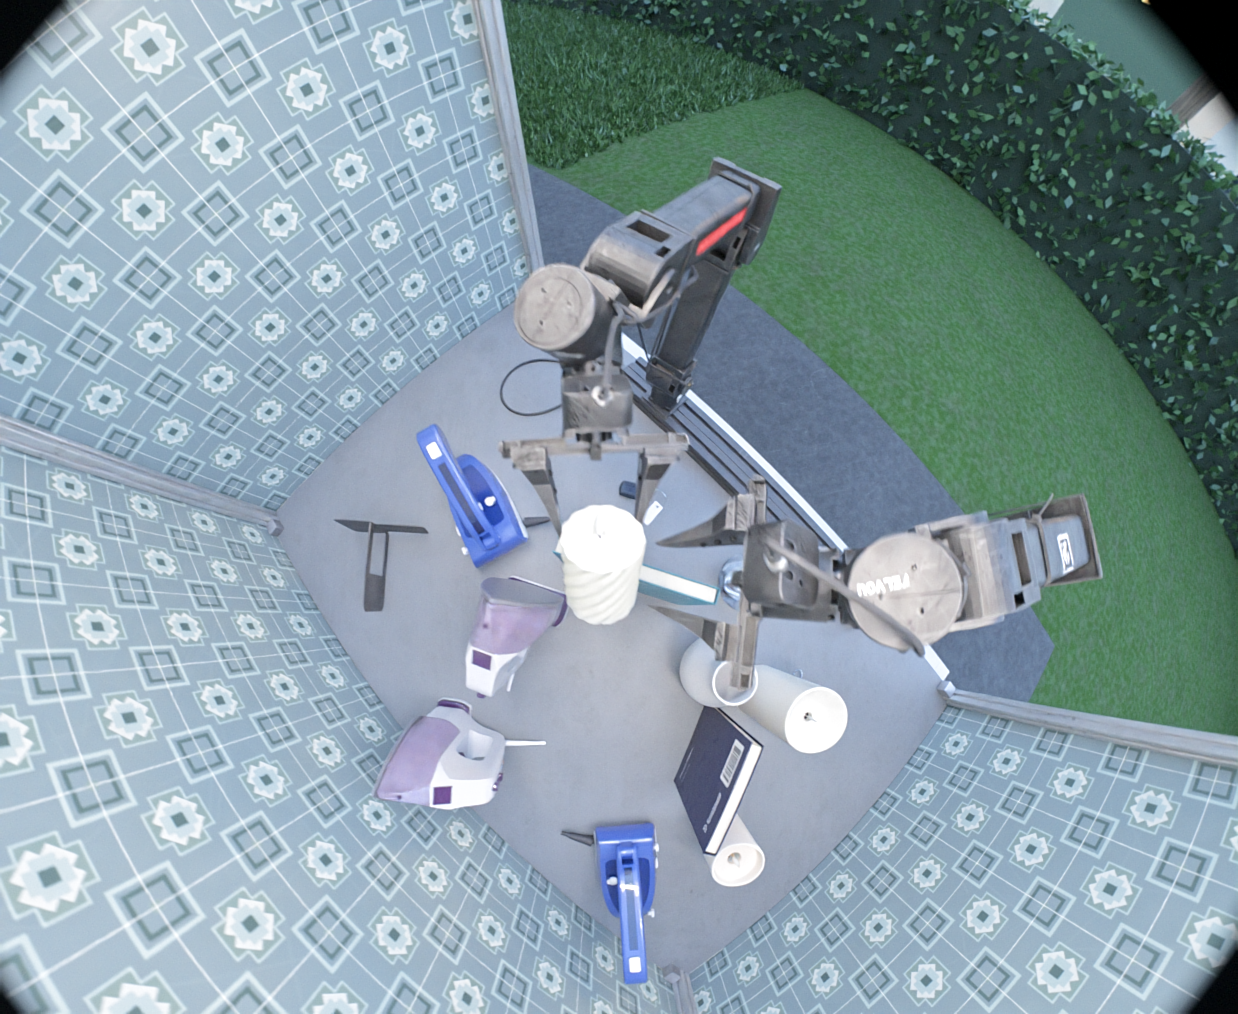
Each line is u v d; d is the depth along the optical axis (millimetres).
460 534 659
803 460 1629
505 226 653
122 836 157
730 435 783
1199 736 177
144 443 398
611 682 684
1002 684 1402
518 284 816
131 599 310
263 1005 145
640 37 2741
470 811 620
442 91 357
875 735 653
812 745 465
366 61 265
